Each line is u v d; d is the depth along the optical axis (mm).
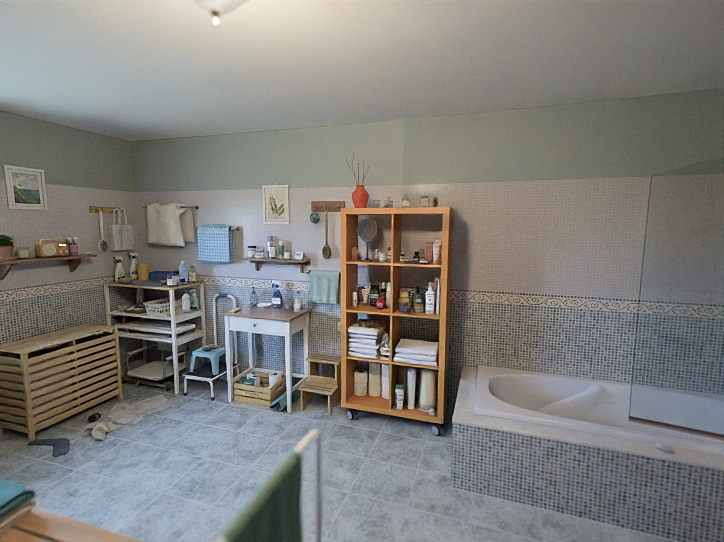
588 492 2031
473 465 2212
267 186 3400
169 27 1618
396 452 2613
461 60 1919
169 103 2635
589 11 1494
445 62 1941
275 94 2426
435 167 2940
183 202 3736
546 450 2074
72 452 2633
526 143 2722
